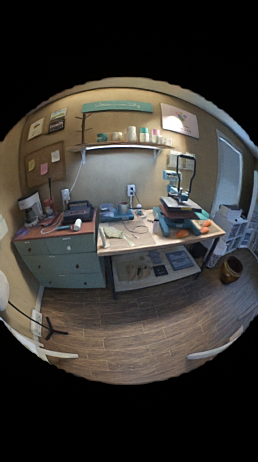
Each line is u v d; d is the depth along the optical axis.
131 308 1.103
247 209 1.709
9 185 0.658
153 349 0.650
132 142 0.731
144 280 1.191
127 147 0.945
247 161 1.014
